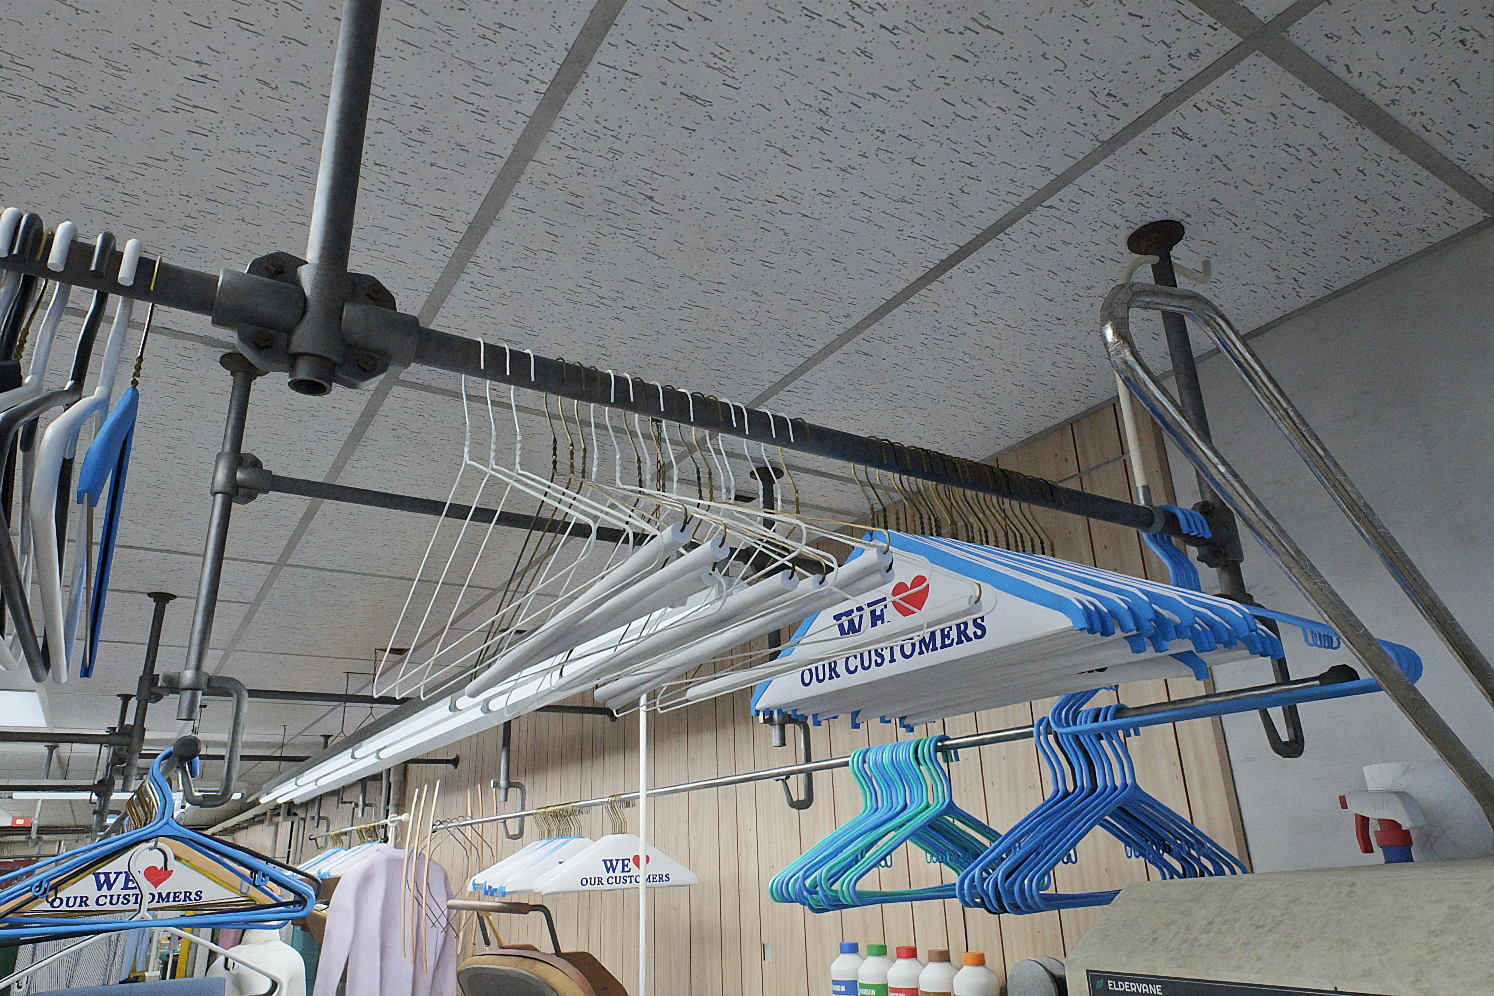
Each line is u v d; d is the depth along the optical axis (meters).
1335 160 1.211
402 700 3.110
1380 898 0.554
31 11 0.933
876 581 0.587
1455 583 1.317
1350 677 1.030
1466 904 0.516
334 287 0.643
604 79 1.040
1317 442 0.888
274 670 3.958
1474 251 1.362
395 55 0.999
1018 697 0.969
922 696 0.947
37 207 1.203
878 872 2.193
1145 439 1.774
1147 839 1.360
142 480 2.025
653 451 1.986
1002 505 2.060
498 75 1.029
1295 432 0.886
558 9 0.953
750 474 2.111
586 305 1.456
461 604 3.076
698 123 1.106
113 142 1.101
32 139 1.093
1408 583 0.918
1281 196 1.275
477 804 4.640
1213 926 0.605
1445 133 1.171
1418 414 1.390
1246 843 1.498
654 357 1.614
